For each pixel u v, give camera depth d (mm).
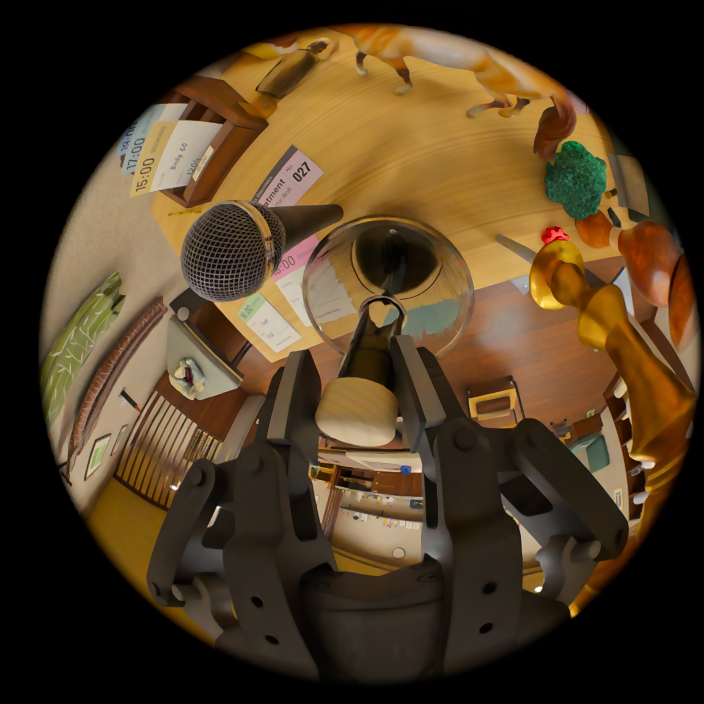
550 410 1574
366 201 158
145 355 659
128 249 136
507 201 119
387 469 2007
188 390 861
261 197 157
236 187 142
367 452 1841
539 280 81
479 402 1387
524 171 84
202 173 86
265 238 61
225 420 2255
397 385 67
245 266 61
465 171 111
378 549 2528
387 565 2141
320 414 54
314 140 106
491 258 172
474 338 1160
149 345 652
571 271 55
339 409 51
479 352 1234
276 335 339
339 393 55
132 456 1165
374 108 73
